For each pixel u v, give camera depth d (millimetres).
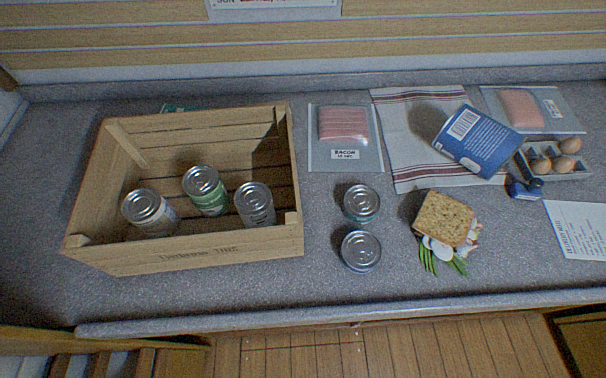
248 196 576
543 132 816
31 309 571
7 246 637
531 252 638
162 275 607
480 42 802
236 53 781
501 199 707
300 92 897
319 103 873
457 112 680
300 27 731
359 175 740
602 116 854
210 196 592
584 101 886
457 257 629
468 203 700
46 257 625
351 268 598
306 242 646
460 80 901
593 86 921
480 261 627
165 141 687
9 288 591
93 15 673
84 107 857
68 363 804
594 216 682
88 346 651
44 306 574
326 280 604
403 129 819
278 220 665
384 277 608
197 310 572
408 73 864
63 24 686
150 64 791
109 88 838
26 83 821
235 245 528
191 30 719
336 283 601
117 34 715
